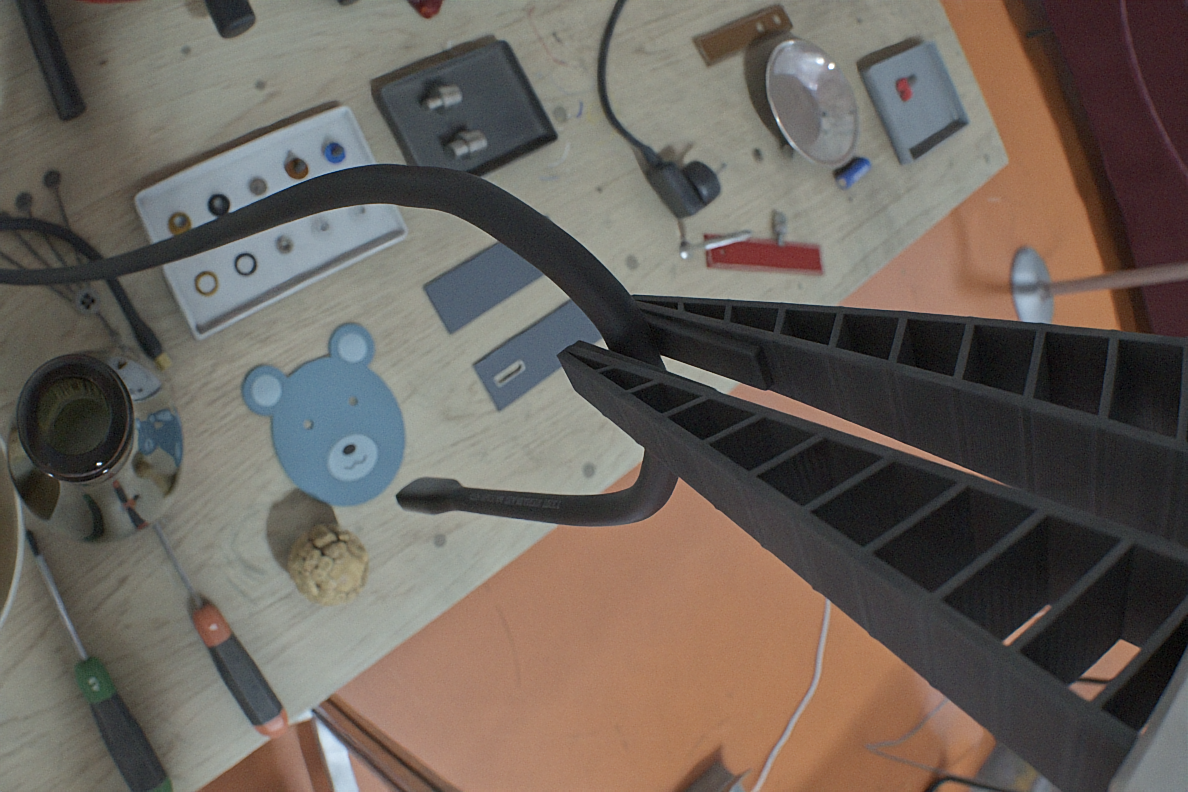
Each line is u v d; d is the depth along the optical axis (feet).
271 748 4.304
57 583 1.359
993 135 3.204
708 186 2.109
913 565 0.283
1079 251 9.948
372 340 1.738
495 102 1.920
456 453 1.836
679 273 2.198
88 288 1.420
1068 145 10.112
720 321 0.425
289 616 1.611
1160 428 0.302
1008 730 0.236
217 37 1.572
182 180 1.523
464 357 1.859
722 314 0.442
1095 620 0.234
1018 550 0.251
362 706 4.624
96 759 1.359
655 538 5.815
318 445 1.663
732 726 6.127
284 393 1.630
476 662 5.039
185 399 1.527
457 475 1.834
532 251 0.436
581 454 2.007
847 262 2.575
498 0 1.948
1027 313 8.752
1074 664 0.242
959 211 8.211
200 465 1.536
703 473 0.363
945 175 2.947
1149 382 0.294
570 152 2.037
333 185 0.503
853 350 0.398
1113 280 8.021
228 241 0.643
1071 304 9.653
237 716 1.531
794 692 6.500
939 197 2.908
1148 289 9.993
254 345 1.608
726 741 6.089
